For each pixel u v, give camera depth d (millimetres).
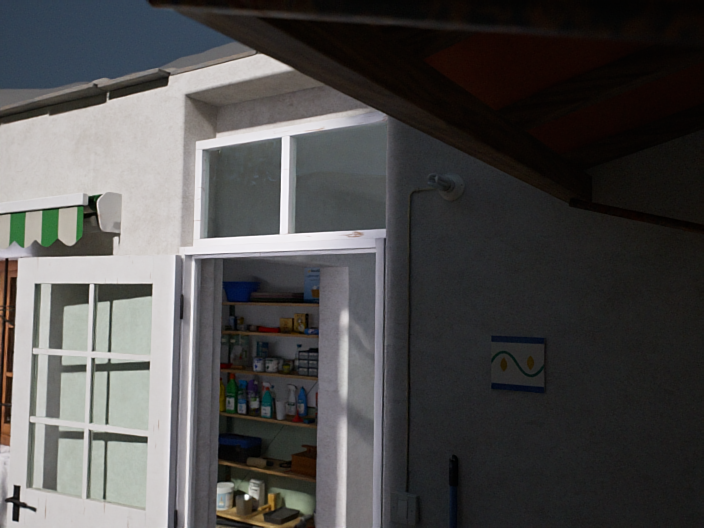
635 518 1675
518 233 1883
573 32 373
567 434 1778
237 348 6090
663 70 1209
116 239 2842
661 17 342
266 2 492
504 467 1865
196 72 2631
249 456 5608
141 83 2802
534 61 1183
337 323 3769
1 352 3313
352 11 451
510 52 1130
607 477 1716
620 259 1733
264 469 5385
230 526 5580
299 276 5749
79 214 2721
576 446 1763
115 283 2687
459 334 1961
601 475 1725
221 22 656
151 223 2725
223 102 2762
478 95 1280
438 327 1999
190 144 2691
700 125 1590
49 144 3146
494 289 1912
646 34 350
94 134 2966
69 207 2761
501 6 390
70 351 2775
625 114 1559
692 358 1630
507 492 1856
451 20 412
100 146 2936
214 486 2838
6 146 3345
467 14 403
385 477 2070
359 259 3848
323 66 774
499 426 1880
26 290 2896
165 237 2675
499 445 1877
